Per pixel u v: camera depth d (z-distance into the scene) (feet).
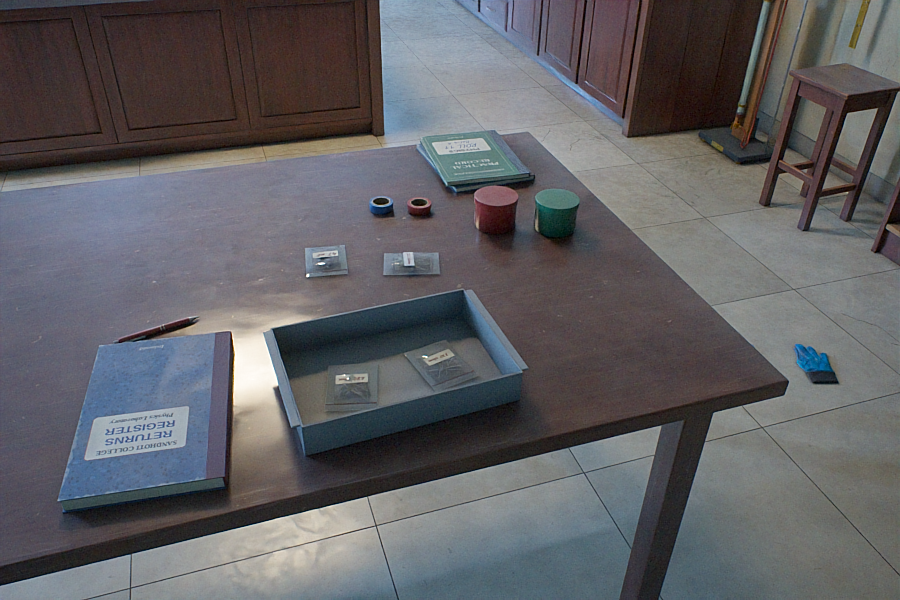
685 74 13.104
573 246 5.145
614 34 13.186
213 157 12.423
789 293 9.445
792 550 6.276
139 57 11.405
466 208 5.567
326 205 5.562
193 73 11.781
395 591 5.887
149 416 3.601
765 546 6.304
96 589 5.849
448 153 6.166
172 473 3.312
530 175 5.912
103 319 4.358
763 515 6.570
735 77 13.480
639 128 13.424
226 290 4.626
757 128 13.915
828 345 8.584
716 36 12.879
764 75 12.314
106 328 4.288
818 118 12.500
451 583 5.955
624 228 5.366
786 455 7.163
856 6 11.414
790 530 6.444
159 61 11.526
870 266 10.015
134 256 4.927
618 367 4.094
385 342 4.213
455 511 6.539
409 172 6.052
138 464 3.351
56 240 5.074
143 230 5.207
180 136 12.265
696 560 6.177
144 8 11.065
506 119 14.063
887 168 11.375
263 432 3.638
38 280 4.675
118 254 4.944
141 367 3.895
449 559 6.137
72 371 3.977
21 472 3.402
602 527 6.430
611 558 6.176
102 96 11.545
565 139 13.339
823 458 7.141
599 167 12.403
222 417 3.604
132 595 5.813
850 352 8.486
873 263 10.080
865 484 6.886
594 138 13.402
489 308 4.525
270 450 3.542
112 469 3.324
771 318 8.995
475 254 5.033
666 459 4.594
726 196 11.626
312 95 12.579
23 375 3.943
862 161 10.536
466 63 16.762
